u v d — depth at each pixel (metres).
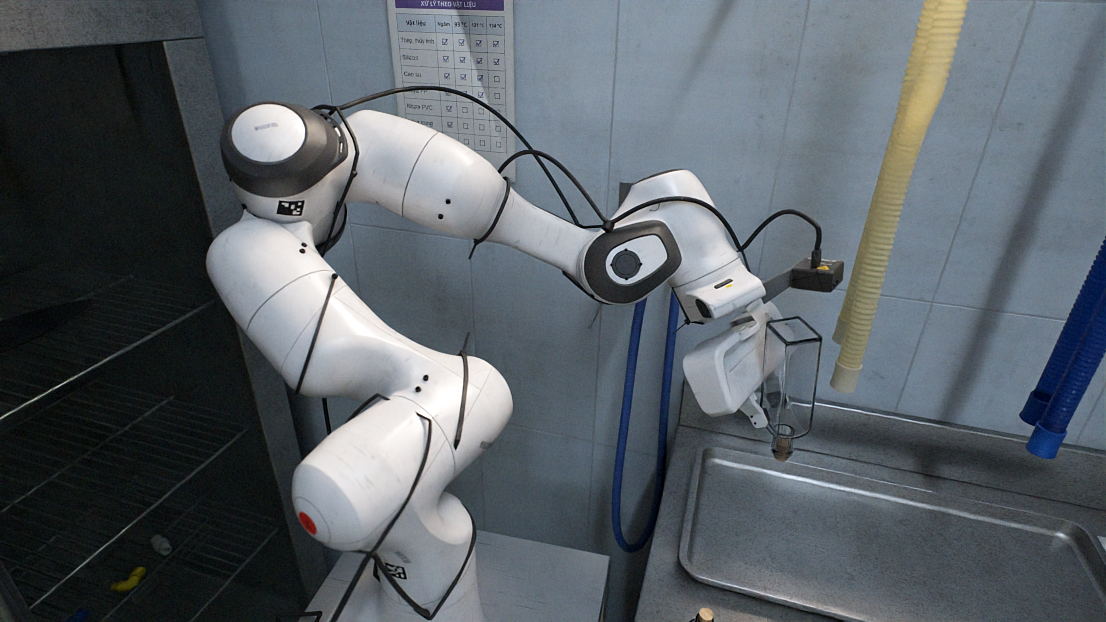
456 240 1.112
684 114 0.896
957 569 0.841
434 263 1.150
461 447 0.605
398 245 1.157
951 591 0.810
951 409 0.969
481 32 0.924
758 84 0.848
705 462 1.019
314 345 0.589
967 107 0.786
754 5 0.808
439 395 0.611
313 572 1.498
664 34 0.857
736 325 0.776
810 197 0.893
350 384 0.625
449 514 0.664
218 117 1.025
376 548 0.539
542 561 0.901
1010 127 0.782
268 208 0.640
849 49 0.798
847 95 0.821
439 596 0.661
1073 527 0.886
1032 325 0.877
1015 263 0.849
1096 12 0.708
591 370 1.148
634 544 1.236
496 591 0.855
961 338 0.916
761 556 0.856
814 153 0.865
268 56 1.064
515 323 1.153
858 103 0.822
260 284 0.600
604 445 1.219
